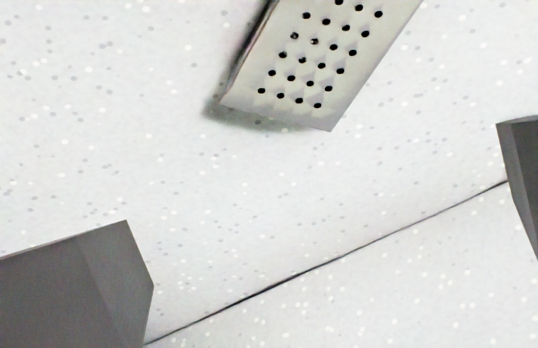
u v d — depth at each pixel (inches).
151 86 8.24
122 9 7.52
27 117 8.36
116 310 3.66
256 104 7.97
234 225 10.05
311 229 10.28
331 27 7.38
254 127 8.84
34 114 8.34
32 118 8.38
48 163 8.88
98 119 8.49
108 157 8.92
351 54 8.05
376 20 7.38
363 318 10.00
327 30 7.40
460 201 10.22
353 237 10.51
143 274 4.09
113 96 8.28
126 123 8.58
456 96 8.85
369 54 7.67
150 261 10.39
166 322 11.47
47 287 3.20
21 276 3.06
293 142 9.08
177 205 9.65
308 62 7.66
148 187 9.35
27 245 9.87
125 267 3.89
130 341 3.72
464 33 8.21
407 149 9.39
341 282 10.46
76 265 3.41
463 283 9.52
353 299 10.23
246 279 10.92
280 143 9.07
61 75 8.01
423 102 8.86
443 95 8.82
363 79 7.89
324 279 10.64
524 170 3.12
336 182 9.67
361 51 7.63
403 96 8.76
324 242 10.52
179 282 10.80
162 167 9.14
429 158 9.55
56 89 8.13
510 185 3.76
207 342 11.13
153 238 10.05
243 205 9.79
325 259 10.80
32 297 3.10
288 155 9.23
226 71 8.21
